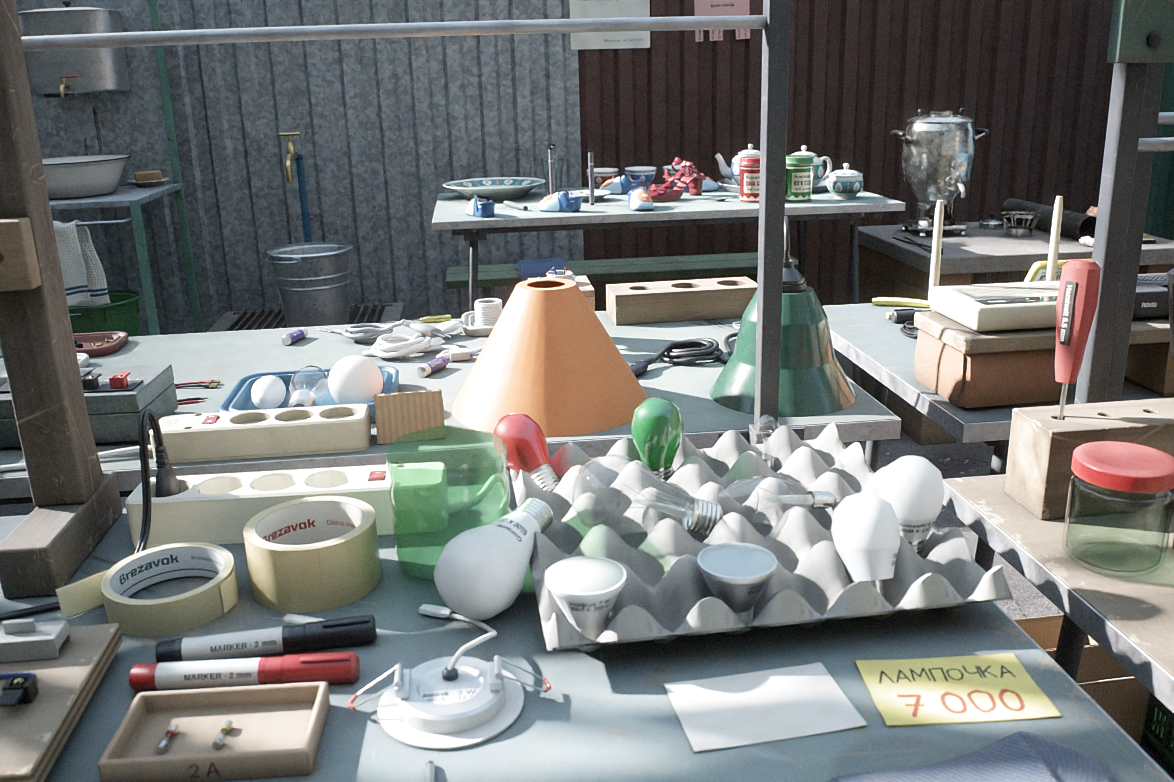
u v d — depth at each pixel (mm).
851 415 1050
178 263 3764
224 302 3828
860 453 844
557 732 556
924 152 3082
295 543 756
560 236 3886
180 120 3597
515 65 3678
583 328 1049
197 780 520
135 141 3449
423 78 3653
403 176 3761
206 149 3654
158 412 1060
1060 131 3995
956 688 582
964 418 1061
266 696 578
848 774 515
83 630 629
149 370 1084
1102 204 868
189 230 3716
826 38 3780
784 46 885
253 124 3631
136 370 1085
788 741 543
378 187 3768
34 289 724
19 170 699
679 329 1420
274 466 972
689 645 637
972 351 1058
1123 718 1614
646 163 3860
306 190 3607
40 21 3116
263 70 3597
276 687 577
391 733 555
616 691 592
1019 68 3917
